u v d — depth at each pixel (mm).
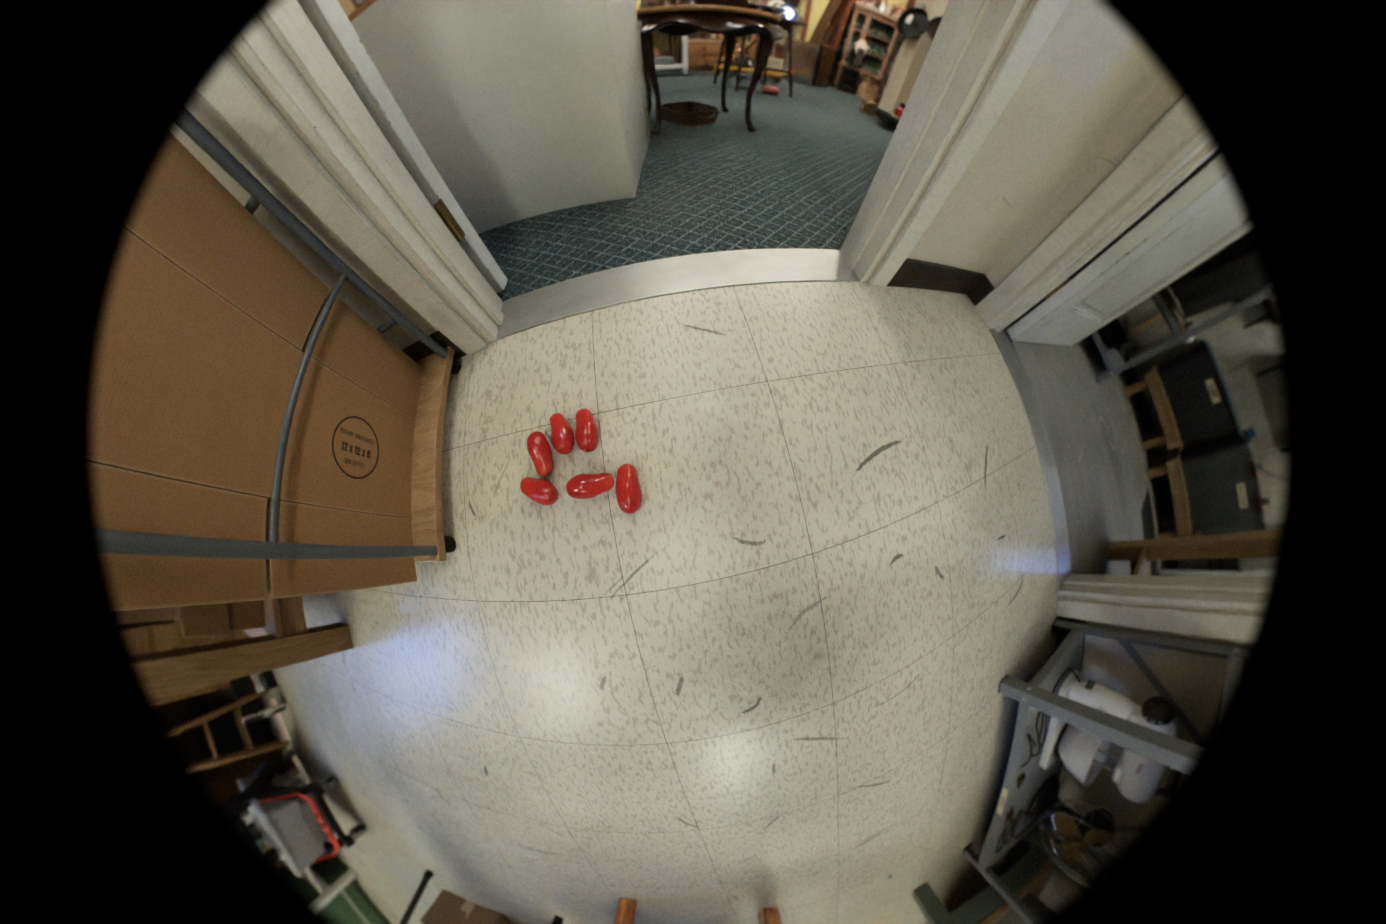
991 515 411
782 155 795
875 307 551
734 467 455
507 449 466
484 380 507
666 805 266
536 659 363
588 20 167
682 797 275
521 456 462
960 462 447
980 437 462
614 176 591
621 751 312
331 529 190
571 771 288
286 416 123
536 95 311
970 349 529
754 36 1332
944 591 377
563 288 563
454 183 465
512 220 665
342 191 110
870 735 300
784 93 1375
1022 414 478
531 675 353
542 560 414
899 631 364
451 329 435
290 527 124
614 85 331
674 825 245
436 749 260
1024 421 472
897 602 381
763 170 737
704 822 248
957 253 442
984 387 498
